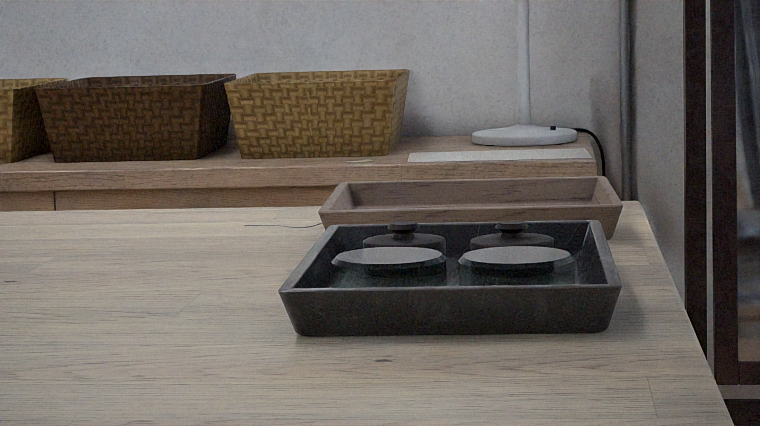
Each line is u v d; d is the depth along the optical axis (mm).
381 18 3176
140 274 1211
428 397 822
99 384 871
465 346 936
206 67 3223
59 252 1328
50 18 3241
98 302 1105
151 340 978
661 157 3159
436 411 794
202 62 3223
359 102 2788
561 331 959
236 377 877
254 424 780
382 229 1216
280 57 3206
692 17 2831
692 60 2841
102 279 1195
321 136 2813
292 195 2752
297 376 875
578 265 1148
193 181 2724
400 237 1141
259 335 983
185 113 2824
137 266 1248
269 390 846
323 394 834
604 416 776
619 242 1293
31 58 3256
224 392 845
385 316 962
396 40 3179
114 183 2738
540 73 3160
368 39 3184
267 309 1063
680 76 3135
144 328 1014
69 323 1037
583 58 3148
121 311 1071
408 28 3174
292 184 2708
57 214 1563
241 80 2980
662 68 3136
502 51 3162
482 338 956
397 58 3184
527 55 2971
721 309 2861
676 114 3145
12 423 796
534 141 2906
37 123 3007
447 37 3169
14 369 912
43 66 3256
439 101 3187
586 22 3138
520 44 2967
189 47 3221
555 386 836
